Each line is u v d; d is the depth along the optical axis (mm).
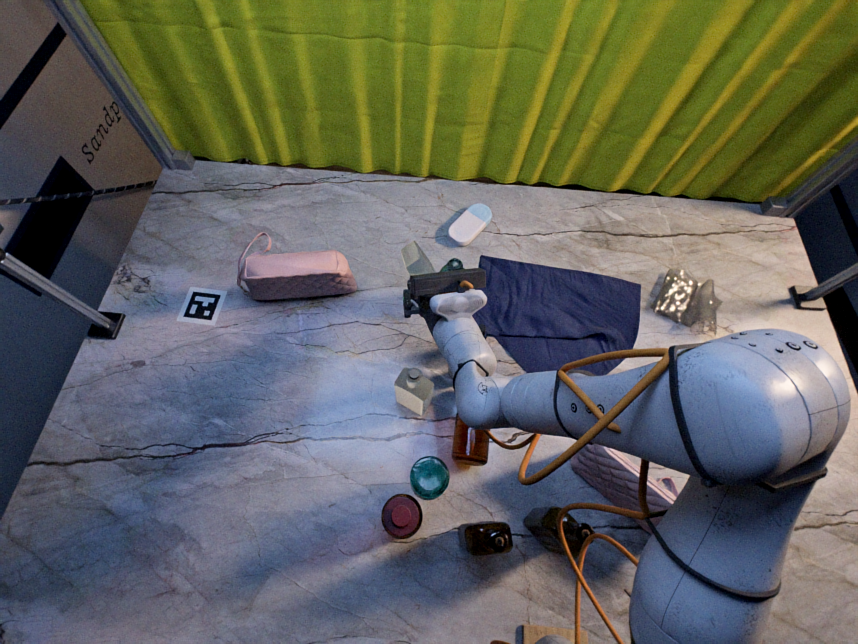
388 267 1025
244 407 875
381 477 821
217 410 871
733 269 1038
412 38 826
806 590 752
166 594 734
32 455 828
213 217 1080
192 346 930
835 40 764
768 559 306
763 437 236
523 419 464
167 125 1072
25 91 1430
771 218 1108
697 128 942
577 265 1036
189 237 1053
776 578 308
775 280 1027
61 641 704
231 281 1001
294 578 747
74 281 1688
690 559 330
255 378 901
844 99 863
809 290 987
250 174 1143
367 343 939
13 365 1463
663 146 1007
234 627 716
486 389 542
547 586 748
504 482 821
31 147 1468
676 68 828
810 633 725
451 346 639
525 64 853
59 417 860
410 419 869
